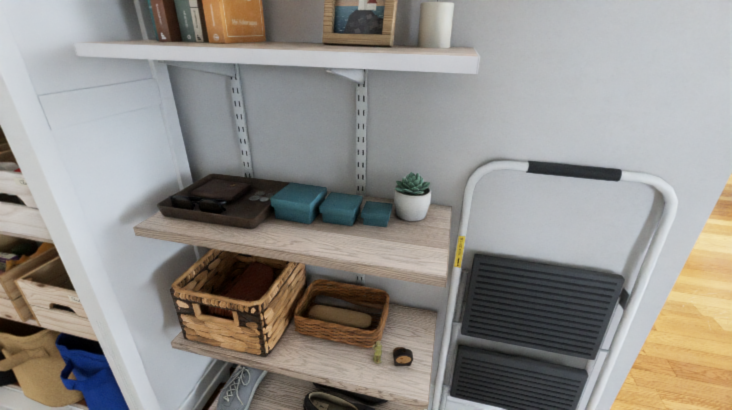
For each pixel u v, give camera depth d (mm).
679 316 1659
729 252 2157
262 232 730
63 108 636
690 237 767
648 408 1248
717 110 658
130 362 850
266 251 678
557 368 936
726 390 1317
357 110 809
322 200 812
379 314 982
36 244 1140
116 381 957
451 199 862
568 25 656
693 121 674
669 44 633
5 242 1057
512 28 679
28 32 580
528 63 698
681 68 643
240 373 1113
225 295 903
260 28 745
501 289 884
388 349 884
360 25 636
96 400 998
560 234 835
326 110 840
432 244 701
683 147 697
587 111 710
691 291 1822
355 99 812
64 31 632
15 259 1017
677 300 1758
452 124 784
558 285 845
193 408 1110
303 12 757
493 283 883
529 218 836
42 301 860
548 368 939
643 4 617
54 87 627
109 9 707
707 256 2114
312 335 912
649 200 755
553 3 647
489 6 673
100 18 691
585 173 735
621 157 731
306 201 747
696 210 741
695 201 734
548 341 906
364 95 790
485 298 905
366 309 990
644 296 852
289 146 906
